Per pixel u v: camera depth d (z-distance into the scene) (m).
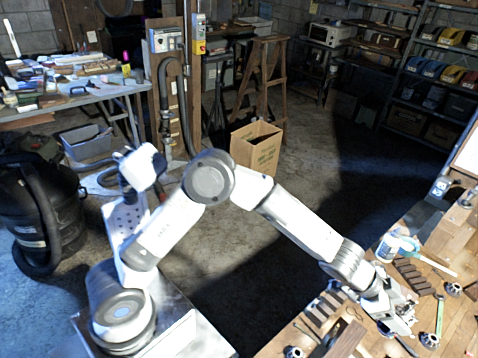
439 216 1.407
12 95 1.934
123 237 0.796
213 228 2.478
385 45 3.834
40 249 2.006
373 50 3.730
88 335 0.771
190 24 2.417
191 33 2.449
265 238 2.427
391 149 3.662
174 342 0.845
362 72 4.297
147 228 0.627
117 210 0.738
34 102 2.055
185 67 2.602
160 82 2.512
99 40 3.970
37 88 2.192
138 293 0.680
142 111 3.345
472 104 3.120
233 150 2.753
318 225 0.617
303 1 4.585
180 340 0.867
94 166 2.960
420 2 3.502
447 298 1.096
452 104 3.267
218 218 2.572
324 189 2.971
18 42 3.451
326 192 2.936
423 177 3.236
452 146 3.458
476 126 1.228
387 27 3.644
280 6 4.916
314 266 2.242
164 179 2.943
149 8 4.181
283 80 3.190
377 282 0.642
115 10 3.919
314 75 4.420
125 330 0.708
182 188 0.599
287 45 5.083
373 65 3.892
